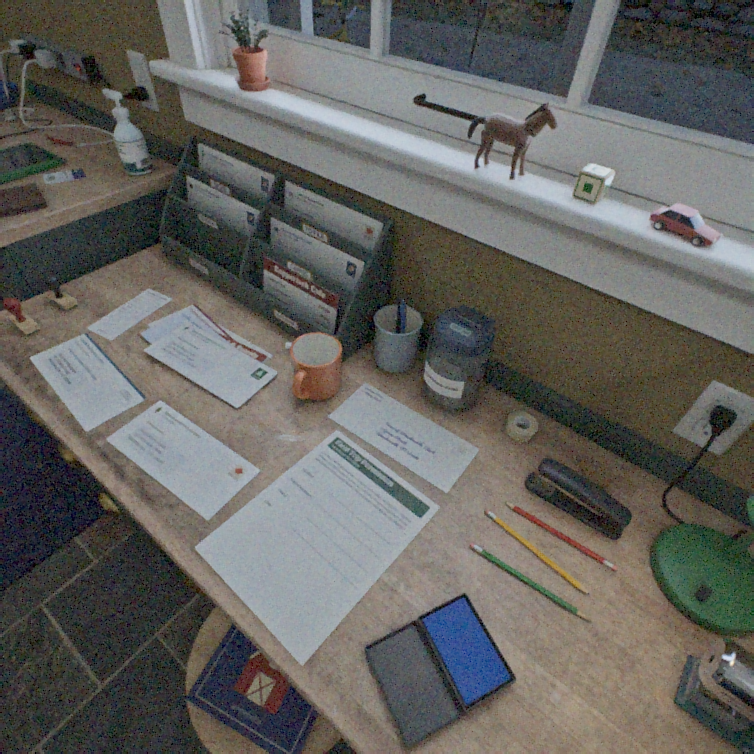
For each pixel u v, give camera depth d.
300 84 0.870
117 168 1.138
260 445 0.771
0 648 1.222
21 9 1.263
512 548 0.669
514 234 0.696
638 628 0.603
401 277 0.916
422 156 0.685
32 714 1.130
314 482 0.727
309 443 0.778
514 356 0.846
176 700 1.162
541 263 0.695
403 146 0.705
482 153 0.640
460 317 0.767
